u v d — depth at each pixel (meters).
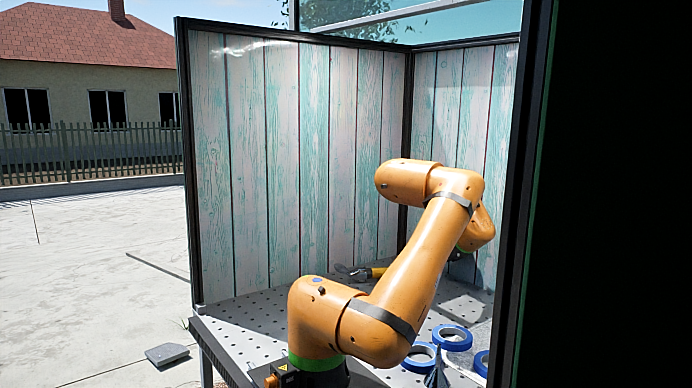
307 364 0.960
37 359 2.688
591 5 0.401
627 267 0.571
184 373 2.572
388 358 0.828
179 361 2.688
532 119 0.402
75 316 3.214
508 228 0.435
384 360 0.829
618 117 0.476
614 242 0.531
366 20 1.261
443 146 1.707
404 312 0.854
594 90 0.433
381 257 1.910
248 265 1.528
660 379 0.753
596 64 0.426
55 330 3.020
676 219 0.651
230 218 1.455
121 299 3.492
